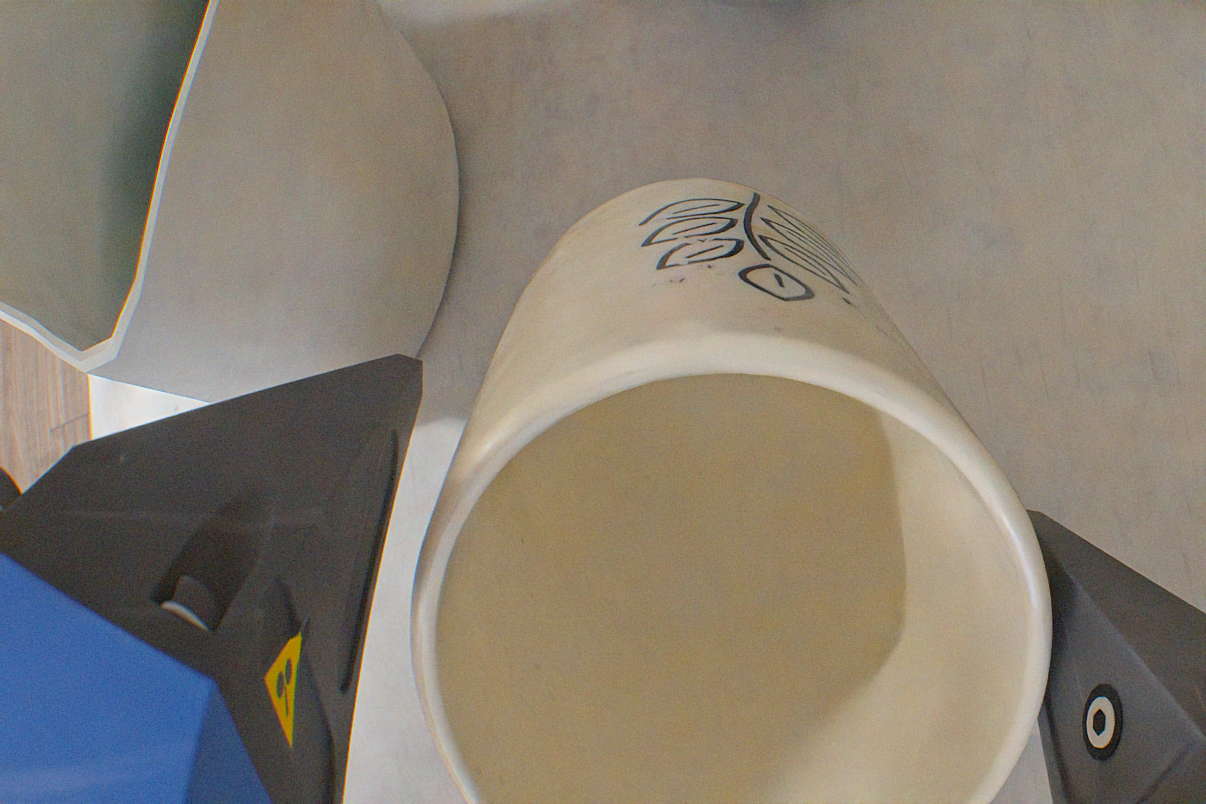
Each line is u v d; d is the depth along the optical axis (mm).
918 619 135
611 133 209
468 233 193
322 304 123
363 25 124
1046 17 254
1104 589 108
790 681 146
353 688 64
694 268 94
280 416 62
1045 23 254
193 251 74
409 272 162
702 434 159
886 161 233
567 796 103
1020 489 234
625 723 127
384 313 154
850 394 84
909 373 91
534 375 76
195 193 72
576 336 81
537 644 119
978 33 246
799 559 166
